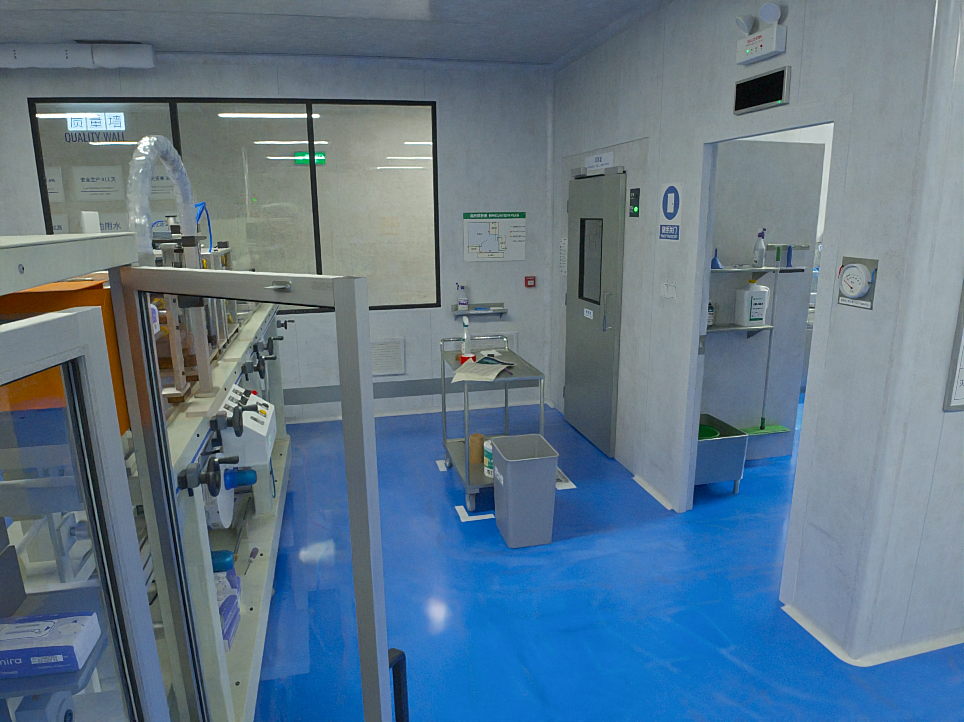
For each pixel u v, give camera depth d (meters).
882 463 2.239
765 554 3.226
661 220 3.668
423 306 5.432
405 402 5.596
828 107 2.368
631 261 4.084
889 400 2.194
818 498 2.568
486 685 2.354
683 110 3.361
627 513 3.706
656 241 3.749
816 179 4.074
